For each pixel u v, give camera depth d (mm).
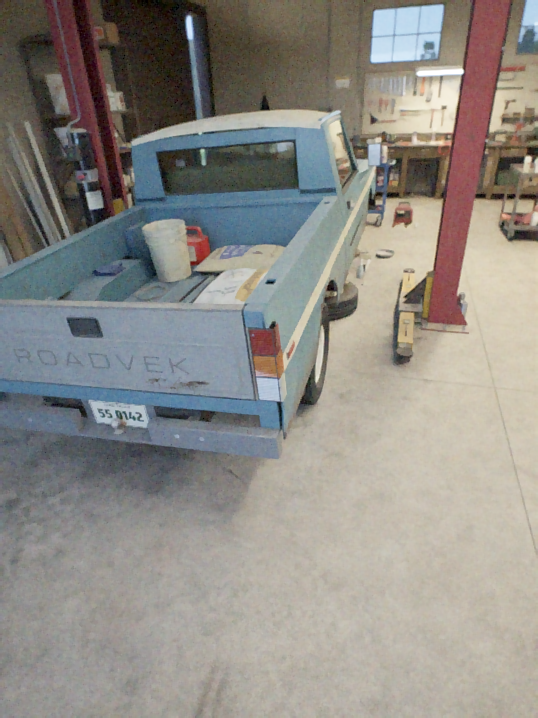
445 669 1577
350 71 8259
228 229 3378
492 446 2545
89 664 1633
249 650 1654
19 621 1778
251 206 3239
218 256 3170
